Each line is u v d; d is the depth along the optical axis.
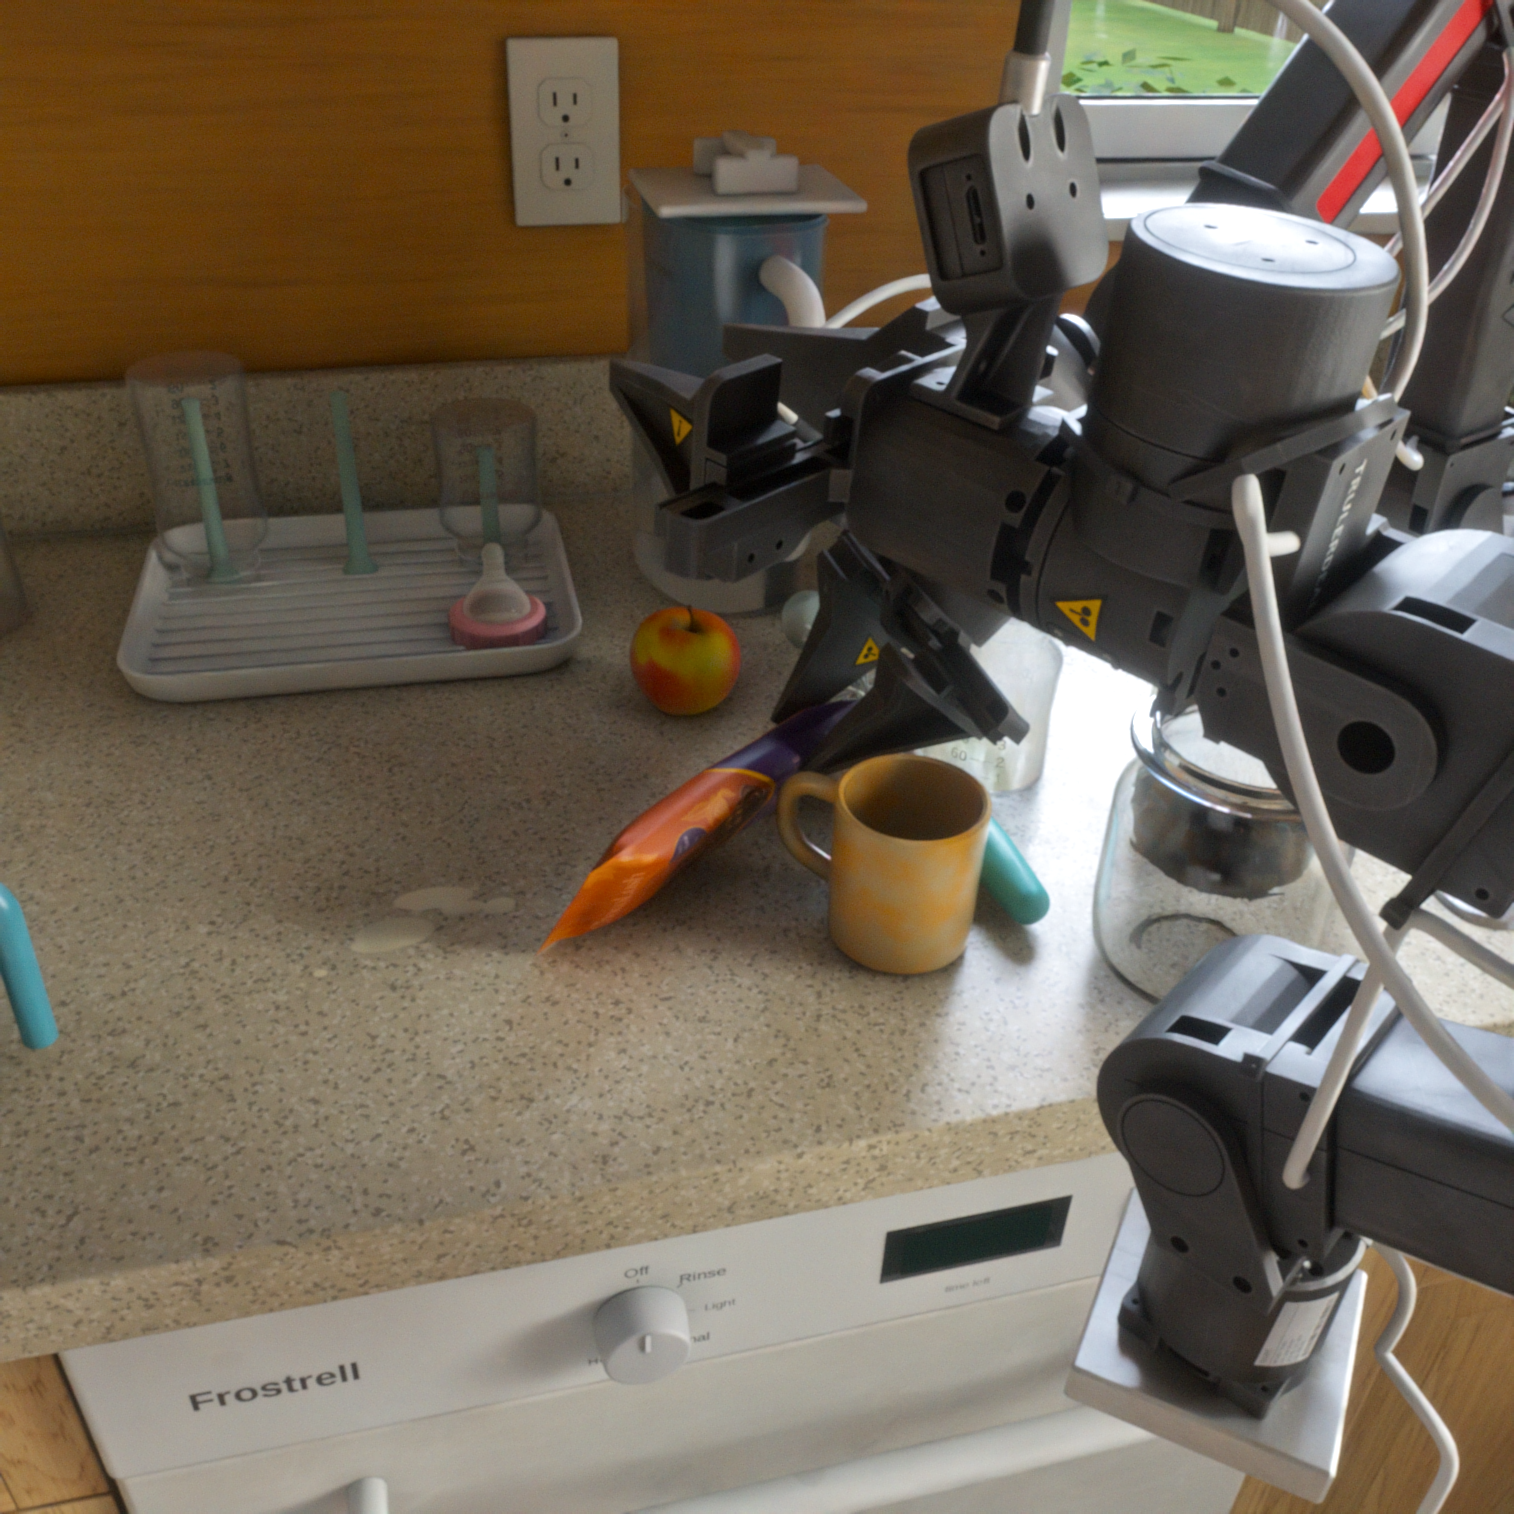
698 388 0.415
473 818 0.720
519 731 0.787
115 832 0.700
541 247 0.960
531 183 0.930
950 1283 0.662
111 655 0.838
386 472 0.998
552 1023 0.604
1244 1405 0.447
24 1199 0.519
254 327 0.942
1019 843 0.719
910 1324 0.680
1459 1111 0.364
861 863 0.607
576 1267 0.587
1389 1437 0.922
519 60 0.888
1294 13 0.315
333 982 0.619
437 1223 0.522
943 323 0.446
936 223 0.359
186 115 0.864
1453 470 0.753
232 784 0.737
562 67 0.896
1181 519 0.336
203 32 0.842
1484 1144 0.355
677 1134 0.557
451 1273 0.539
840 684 0.708
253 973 0.622
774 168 0.791
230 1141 0.546
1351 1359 0.466
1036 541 0.369
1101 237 0.374
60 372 0.926
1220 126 1.141
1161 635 0.363
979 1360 0.714
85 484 0.950
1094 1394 0.461
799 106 0.952
